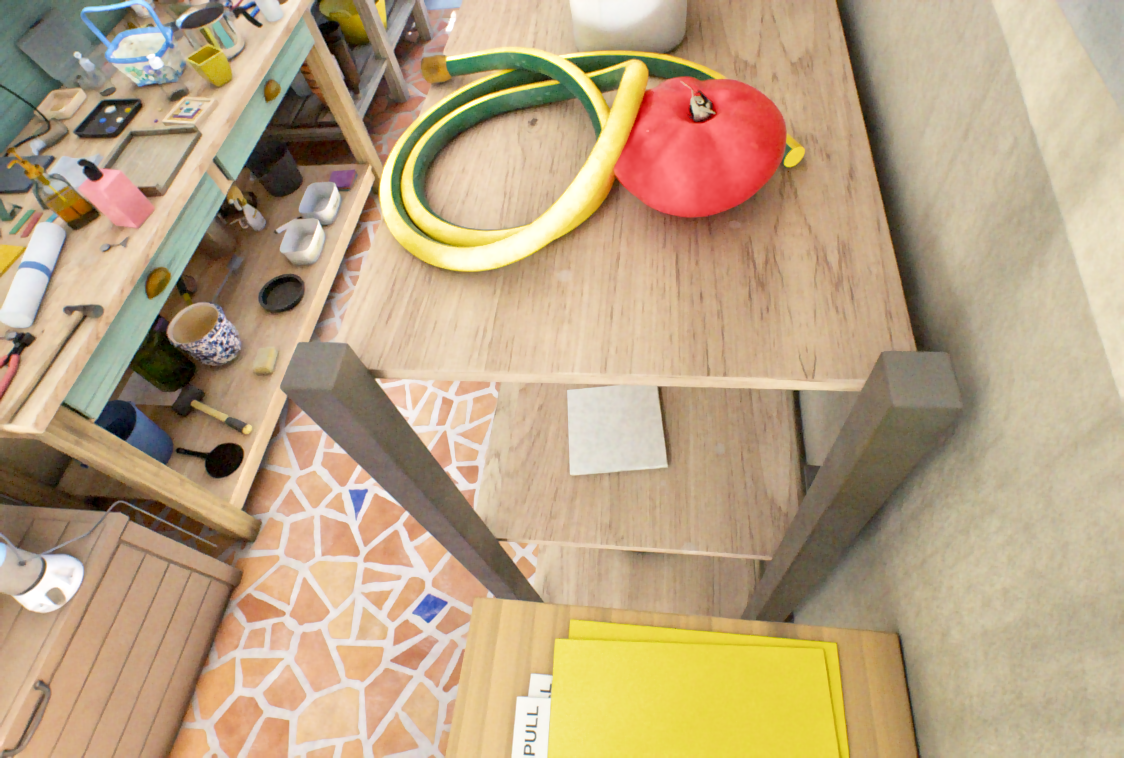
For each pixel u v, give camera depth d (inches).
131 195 61.68
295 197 107.53
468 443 85.01
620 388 28.76
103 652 59.84
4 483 72.89
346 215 103.21
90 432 57.90
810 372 13.18
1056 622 9.11
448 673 69.50
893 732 14.11
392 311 15.67
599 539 25.34
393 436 16.11
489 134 19.09
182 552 69.03
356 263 106.87
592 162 13.91
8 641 55.09
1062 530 9.01
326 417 14.36
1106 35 7.60
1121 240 7.94
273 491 84.87
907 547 14.90
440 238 16.26
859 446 13.16
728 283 14.76
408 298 15.83
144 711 64.68
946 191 13.14
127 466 61.90
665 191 14.38
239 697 70.98
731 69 19.29
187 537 82.78
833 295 14.18
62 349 55.11
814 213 15.61
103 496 79.90
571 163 17.86
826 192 15.95
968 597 11.80
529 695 15.43
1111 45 7.51
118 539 61.35
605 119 17.15
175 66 76.97
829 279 14.44
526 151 18.41
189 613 70.42
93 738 59.01
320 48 93.44
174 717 68.63
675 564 38.19
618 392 28.66
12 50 75.10
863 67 19.26
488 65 19.70
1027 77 10.16
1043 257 9.62
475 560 24.41
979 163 11.73
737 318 14.18
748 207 16.02
